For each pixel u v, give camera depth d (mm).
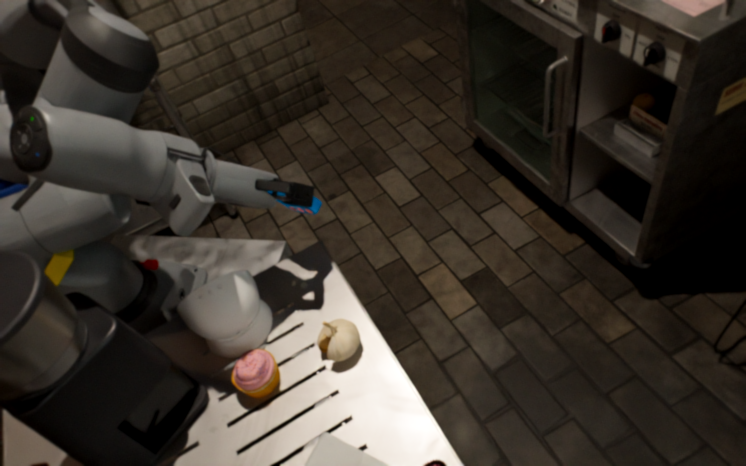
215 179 730
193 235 2242
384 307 1851
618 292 1724
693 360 1559
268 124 2533
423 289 1866
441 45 2721
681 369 1550
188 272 1183
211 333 782
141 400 701
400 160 2278
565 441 1490
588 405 1535
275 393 791
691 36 1056
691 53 1095
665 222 1485
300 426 753
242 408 787
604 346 1628
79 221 868
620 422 1495
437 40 2757
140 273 1056
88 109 666
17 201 862
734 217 1812
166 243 1306
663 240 1551
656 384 1537
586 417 1518
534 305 1748
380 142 2373
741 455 1408
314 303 873
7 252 602
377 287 1907
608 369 1585
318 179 2305
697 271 1718
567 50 1361
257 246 1243
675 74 1149
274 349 835
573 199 1755
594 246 1842
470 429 1554
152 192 681
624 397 1530
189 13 2089
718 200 1543
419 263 1936
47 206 859
